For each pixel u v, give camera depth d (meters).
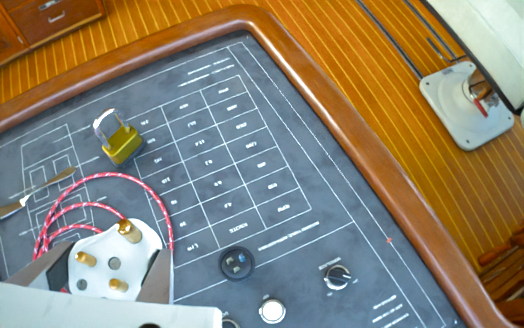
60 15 1.674
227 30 0.640
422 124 1.601
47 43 1.863
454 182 1.488
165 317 0.096
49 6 1.594
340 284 0.461
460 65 1.690
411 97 1.658
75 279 0.162
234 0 1.926
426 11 1.887
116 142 0.518
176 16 1.892
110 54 0.607
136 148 0.545
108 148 0.508
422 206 0.488
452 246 0.464
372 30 1.824
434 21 1.856
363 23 1.843
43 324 0.086
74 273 0.163
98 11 1.774
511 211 1.423
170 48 0.619
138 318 0.095
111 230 0.172
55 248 0.167
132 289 0.163
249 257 0.442
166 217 0.511
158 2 1.945
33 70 1.797
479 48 1.077
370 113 1.627
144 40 0.615
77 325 0.088
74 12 1.703
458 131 1.544
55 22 1.693
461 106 1.557
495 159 1.524
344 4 1.901
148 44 0.611
